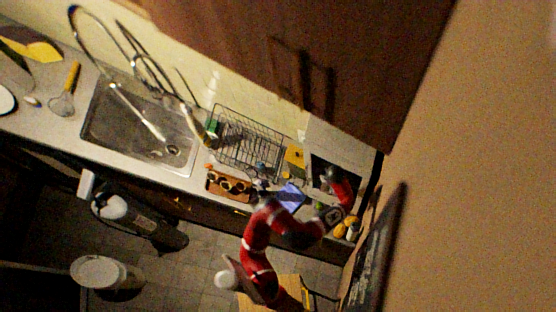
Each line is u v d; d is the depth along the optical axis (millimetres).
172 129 1169
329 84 645
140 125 1134
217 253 1851
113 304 1608
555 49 166
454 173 284
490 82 247
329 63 590
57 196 1497
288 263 2067
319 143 892
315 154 923
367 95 654
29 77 869
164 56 884
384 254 471
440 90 418
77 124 933
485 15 299
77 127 933
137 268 1636
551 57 168
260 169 1093
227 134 1141
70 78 907
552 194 142
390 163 803
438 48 501
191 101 1073
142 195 1345
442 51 464
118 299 1618
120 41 860
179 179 1066
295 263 2091
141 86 1009
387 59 555
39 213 1466
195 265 1794
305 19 510
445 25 486
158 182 1050
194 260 1791
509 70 217
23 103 875
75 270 1357
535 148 164
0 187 1293
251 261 862
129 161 996
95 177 1146
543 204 147
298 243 672
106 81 964
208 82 956
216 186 1119
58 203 1499
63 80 916
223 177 1130
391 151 843
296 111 1010
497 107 223
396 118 707
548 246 137
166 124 1143
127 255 1635
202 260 1811
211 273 1836
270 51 563
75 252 1532
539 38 186
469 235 222
